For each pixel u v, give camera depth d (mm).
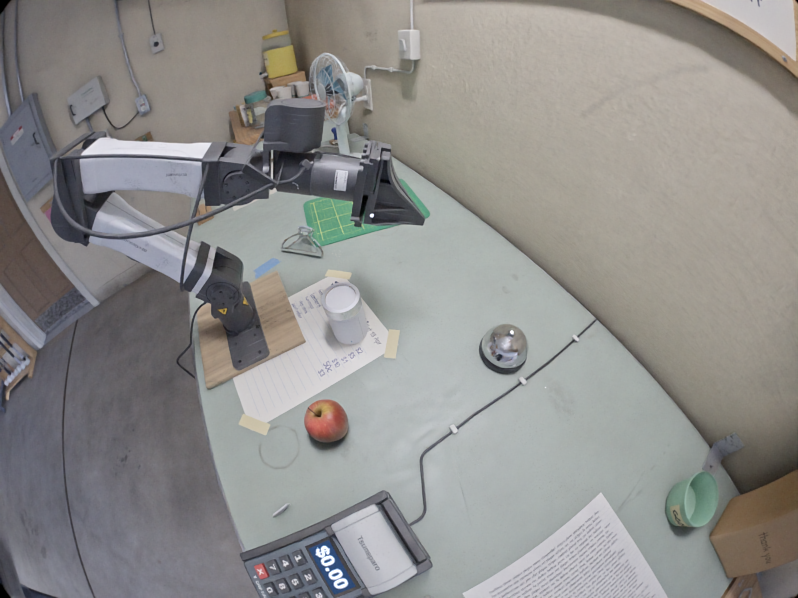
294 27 1184
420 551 251
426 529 312
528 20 329
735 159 183
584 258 493
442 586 261
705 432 328
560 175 459
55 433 927
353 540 217
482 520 315
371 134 1041
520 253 621
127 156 204
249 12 1073
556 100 385
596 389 416
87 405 1098
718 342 288
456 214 716
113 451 959
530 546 283
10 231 810
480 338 493
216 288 398
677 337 361
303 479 357
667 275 348
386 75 759
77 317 1544
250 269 626
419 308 538
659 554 225
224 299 412
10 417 847
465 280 577
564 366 448
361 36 748
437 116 672
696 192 257
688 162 249
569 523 294
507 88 454
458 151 674
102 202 249
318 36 1003
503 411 410
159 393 1195
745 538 124
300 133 290
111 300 1640
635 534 260
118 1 502
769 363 200
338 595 202
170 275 360
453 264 606
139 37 788
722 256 252
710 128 197
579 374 436
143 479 903
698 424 343
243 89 1412
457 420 407
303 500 338
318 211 749
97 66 720
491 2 356
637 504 288
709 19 99
